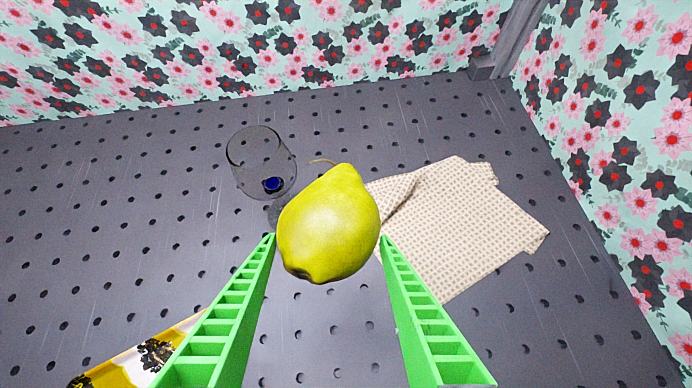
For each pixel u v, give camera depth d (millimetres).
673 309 352
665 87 332
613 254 423
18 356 406
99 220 504
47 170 564
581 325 387
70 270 463
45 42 487
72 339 413
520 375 364
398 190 463
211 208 504
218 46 526
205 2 461
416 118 578
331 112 598
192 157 560
